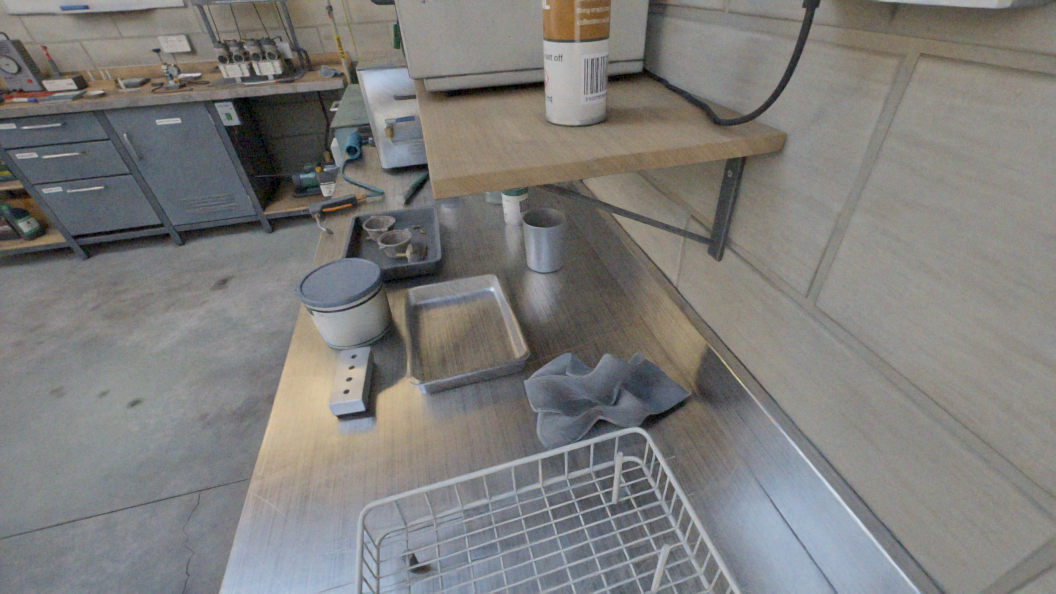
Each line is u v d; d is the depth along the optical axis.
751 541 0.476
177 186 2.713
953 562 0.338
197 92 2.450
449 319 0.787
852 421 0.405
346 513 0.515
